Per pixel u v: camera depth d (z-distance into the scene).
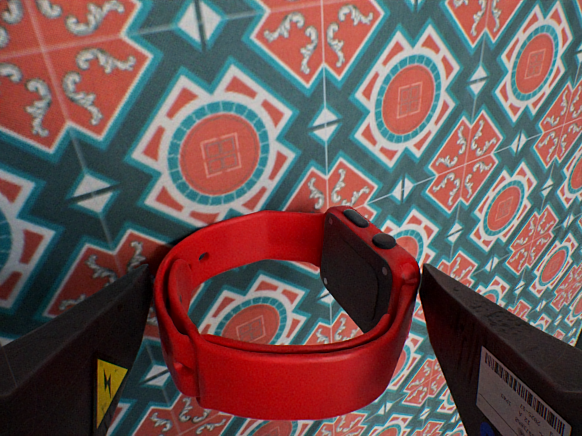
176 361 0.107
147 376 0.166
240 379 0.102
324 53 0.145
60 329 0.089
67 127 0.115
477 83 0.190
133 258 0.141
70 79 0.110
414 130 0.183
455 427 0.367
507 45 0.190
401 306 0.114
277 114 0.146
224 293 0.168
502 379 0.086
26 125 0.109
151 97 0.122
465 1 0.166
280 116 0.147
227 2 0.122
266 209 0.161
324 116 0.156
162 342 0.117
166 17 0.115
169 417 0.182
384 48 0.156
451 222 0.227
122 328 0.106
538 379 0.076
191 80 0.126
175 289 0.118
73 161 0.119
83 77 0.111
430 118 0.185
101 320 0.096
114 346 0.103
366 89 0.160
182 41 0.120
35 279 0.128
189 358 0.105
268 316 0.186
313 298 0.196
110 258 0.137
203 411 0.192
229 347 0.102
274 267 0.176
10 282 0.124
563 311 0.381
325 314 0.206
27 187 0.116
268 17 0.130
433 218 0.217
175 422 0.186
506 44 0.189
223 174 0.145
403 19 0.155
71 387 0.087
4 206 0.115
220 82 0.131
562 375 0.074
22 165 0.113
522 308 0.328
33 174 0.115
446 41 0.170
